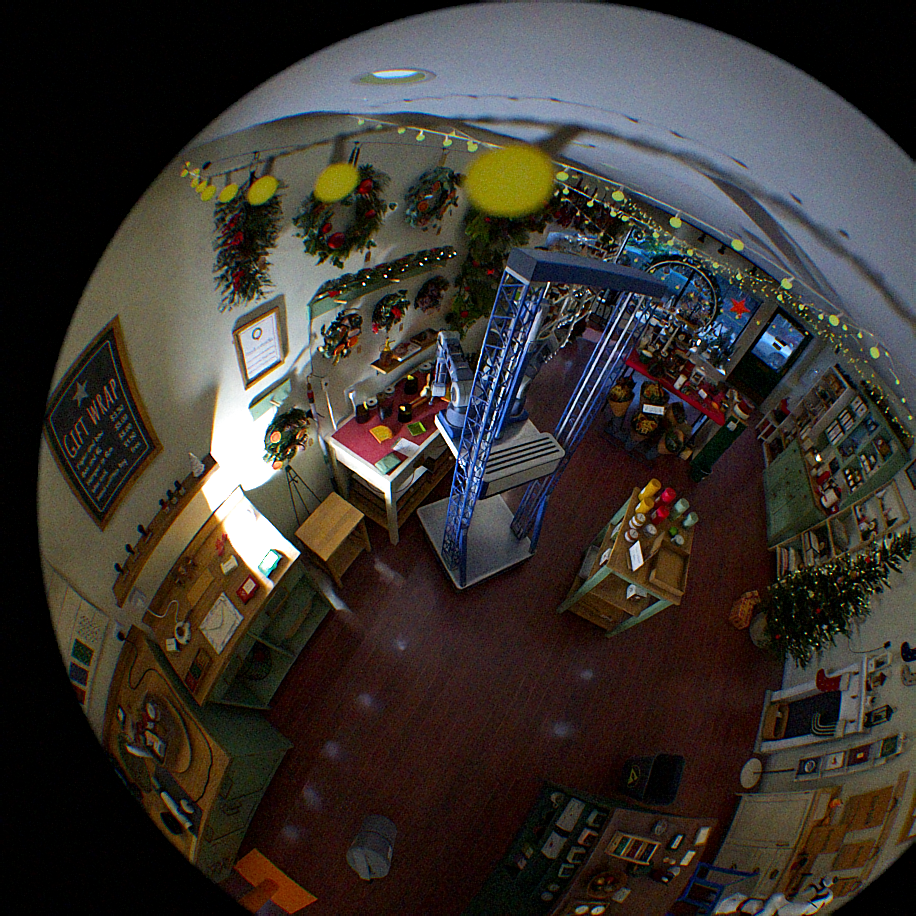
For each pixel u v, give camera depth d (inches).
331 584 74.56
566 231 111.66
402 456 68.09
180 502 28.01
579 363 167.59
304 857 26.68
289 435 52.20
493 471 56.74
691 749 75.41
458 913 29.82
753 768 72.42
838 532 99.50
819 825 31.13
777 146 6.63
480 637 80.65
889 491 82.48
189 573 34.02
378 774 52.19
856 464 103.99
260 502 52.82
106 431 11.09
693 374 131.79
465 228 62.15
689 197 48.62
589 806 42.63
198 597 33.00
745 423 121.55
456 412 58.39
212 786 14.94
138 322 10.40
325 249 32.60
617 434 141.33
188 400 25.91
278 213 20.17
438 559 84.71
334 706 58.14
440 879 37.36
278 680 52.58
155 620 25.41
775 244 40.86
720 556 122.31
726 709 85.66
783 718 82.26
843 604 69.80
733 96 3.78
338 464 71.58
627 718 77.93
